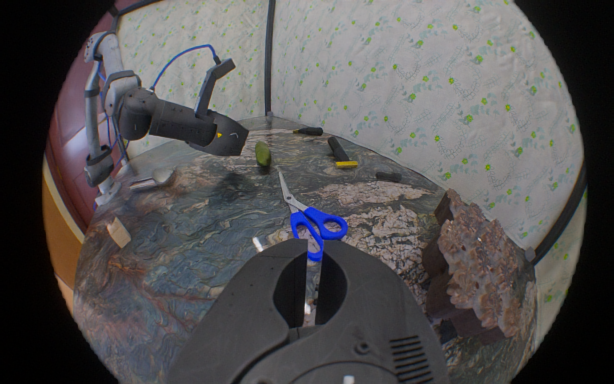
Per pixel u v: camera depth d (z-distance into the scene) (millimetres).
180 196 238
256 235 195
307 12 366
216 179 292
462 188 283
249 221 213
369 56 331
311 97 577
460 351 53
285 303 60
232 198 249
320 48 435
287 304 63
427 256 125
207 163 349
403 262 169
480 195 241
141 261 115
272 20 498
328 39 390
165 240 157
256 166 343
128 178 270
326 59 442
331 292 68
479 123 194
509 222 174
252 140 486
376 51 308
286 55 573
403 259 173
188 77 453
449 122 260
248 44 549
